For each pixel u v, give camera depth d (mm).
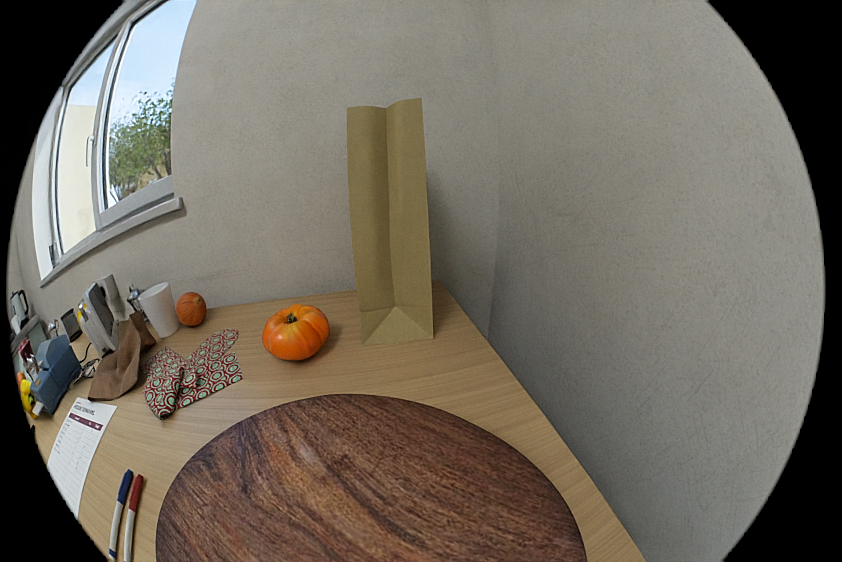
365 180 269
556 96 298
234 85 323
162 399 194
